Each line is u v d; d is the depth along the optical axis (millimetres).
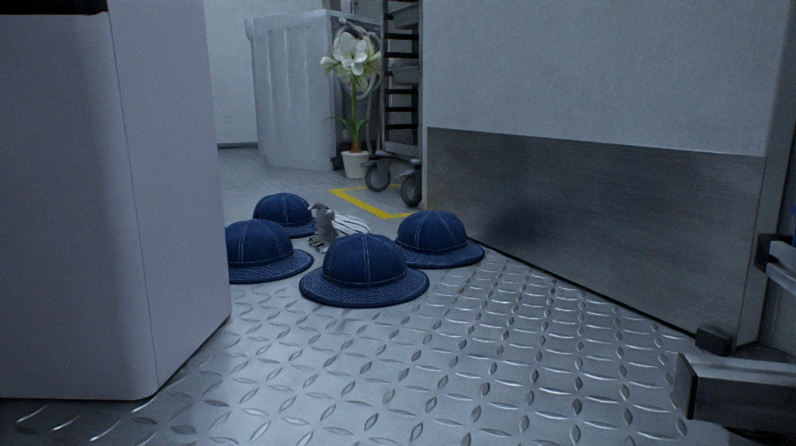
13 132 635
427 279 1165
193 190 839
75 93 619
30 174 646
